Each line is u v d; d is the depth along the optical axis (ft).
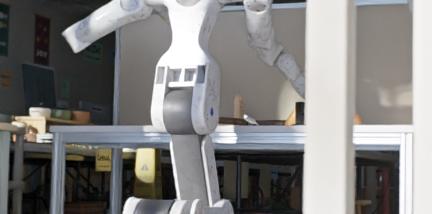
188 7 11.385
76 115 23.443
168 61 11.326
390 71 13.881
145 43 15.179
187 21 11.351
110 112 46.167
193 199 11.493
